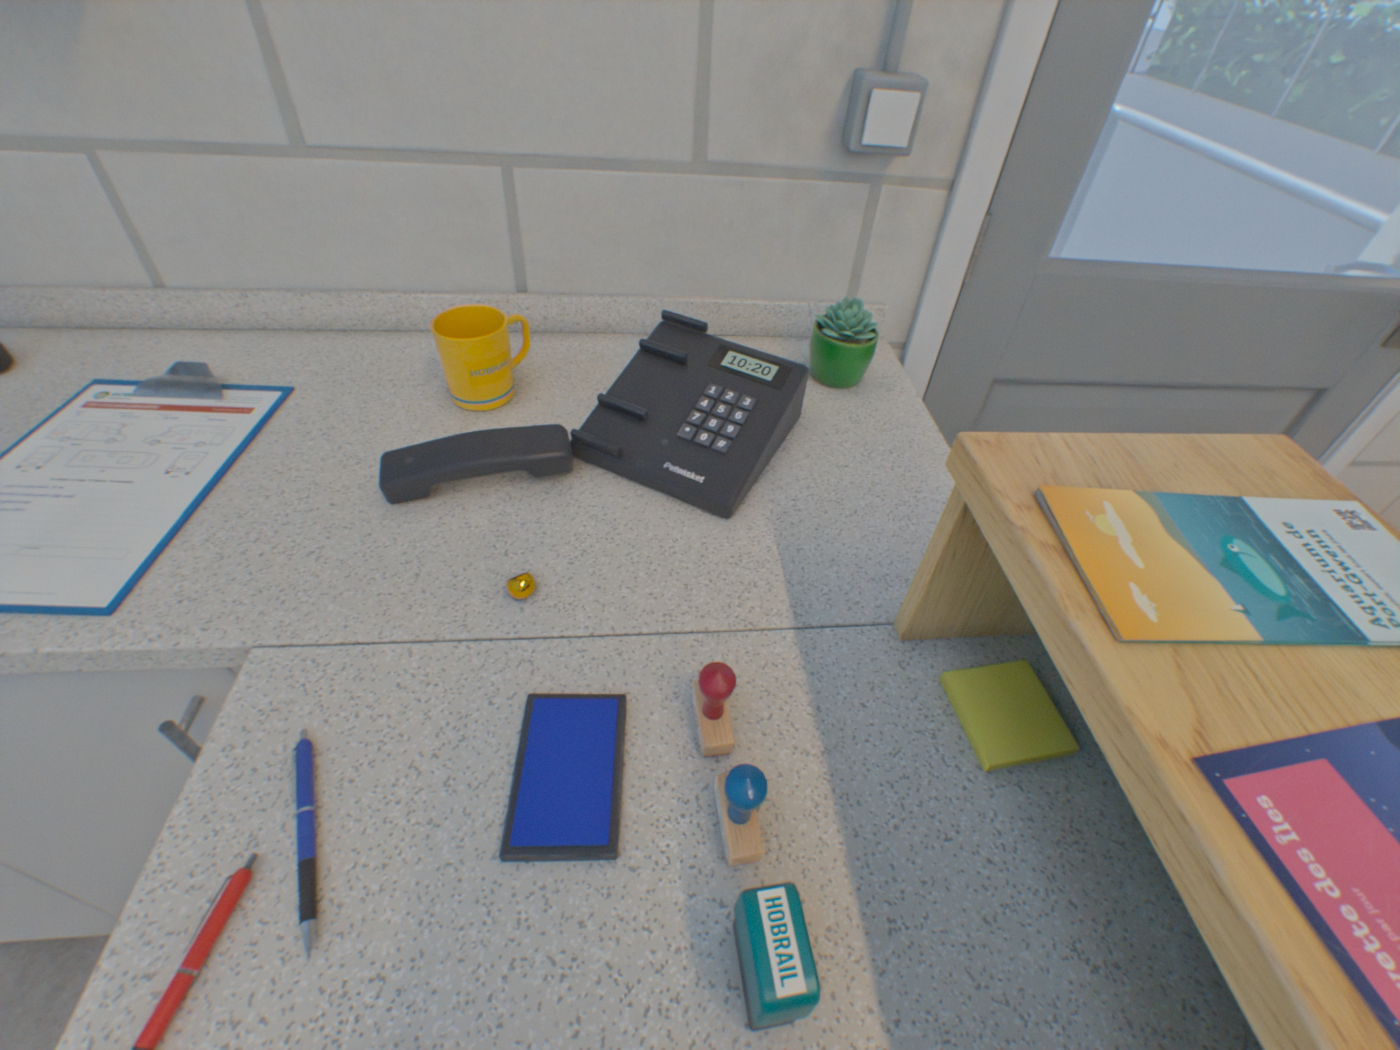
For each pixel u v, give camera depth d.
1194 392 1.057
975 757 0.446
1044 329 0.929
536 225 0.754
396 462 0.572
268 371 0.722
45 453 0.589
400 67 0.632
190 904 0.343
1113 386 1.031
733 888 0.374
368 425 0.664
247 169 0.678
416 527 0.564
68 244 0.708
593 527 0.582
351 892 0.355
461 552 0.547
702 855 0.386
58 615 0.468
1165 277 0.890
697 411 0.648
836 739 0.449
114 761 0.615
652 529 0.586
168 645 0.458
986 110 0.703
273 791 0.391
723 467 0.613
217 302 0.757
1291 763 0.239
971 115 0.719
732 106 0.689
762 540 0.587
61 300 0.733
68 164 0.654
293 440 0.637
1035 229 0.821
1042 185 0.782
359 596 0.505
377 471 0.613
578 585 0.531
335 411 0.677
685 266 0.809
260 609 0.488
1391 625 0.293
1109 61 0.693
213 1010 0.311
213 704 0.564
